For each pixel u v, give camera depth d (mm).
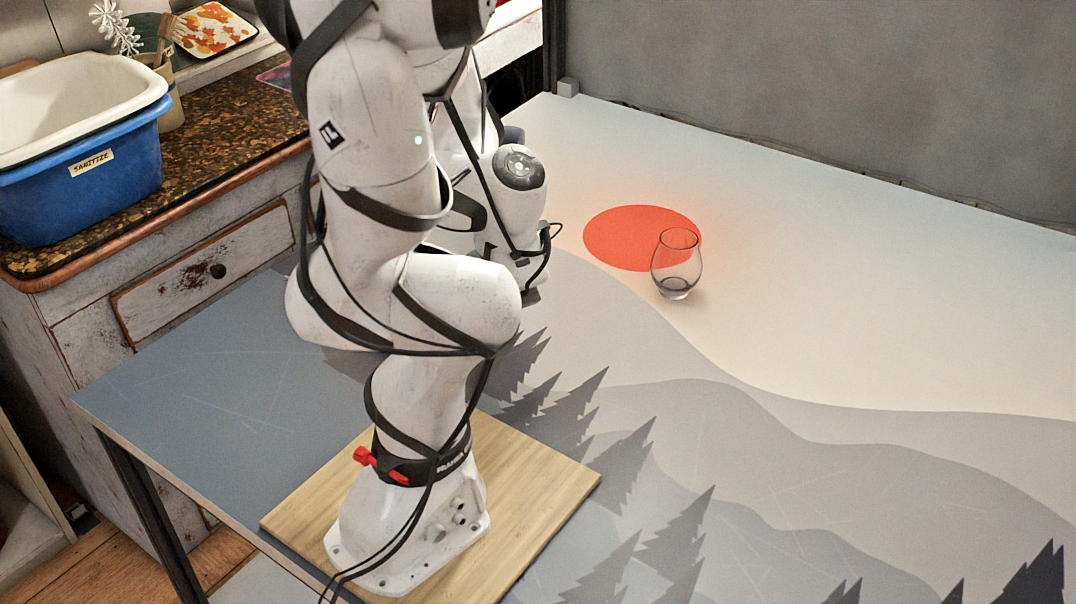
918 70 1618
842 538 1110
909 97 1654
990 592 1044
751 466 1205
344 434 1277
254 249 1933
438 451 1022
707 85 1888
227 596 1783
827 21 1671
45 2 1977
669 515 1146
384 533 1044
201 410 1325
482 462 1213
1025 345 1372
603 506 1161
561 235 1648
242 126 1915
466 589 1059
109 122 1531
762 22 1746
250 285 1562
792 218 1665
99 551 2156
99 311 1692
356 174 774
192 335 1461
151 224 1662
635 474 1201
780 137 1868
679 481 1189
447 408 1003
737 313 1456
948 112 1620
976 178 1656
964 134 1617
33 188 1497
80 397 1356
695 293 1500
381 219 805
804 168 1803
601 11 1950
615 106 2046
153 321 1788
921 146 1692
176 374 1389
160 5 2198
